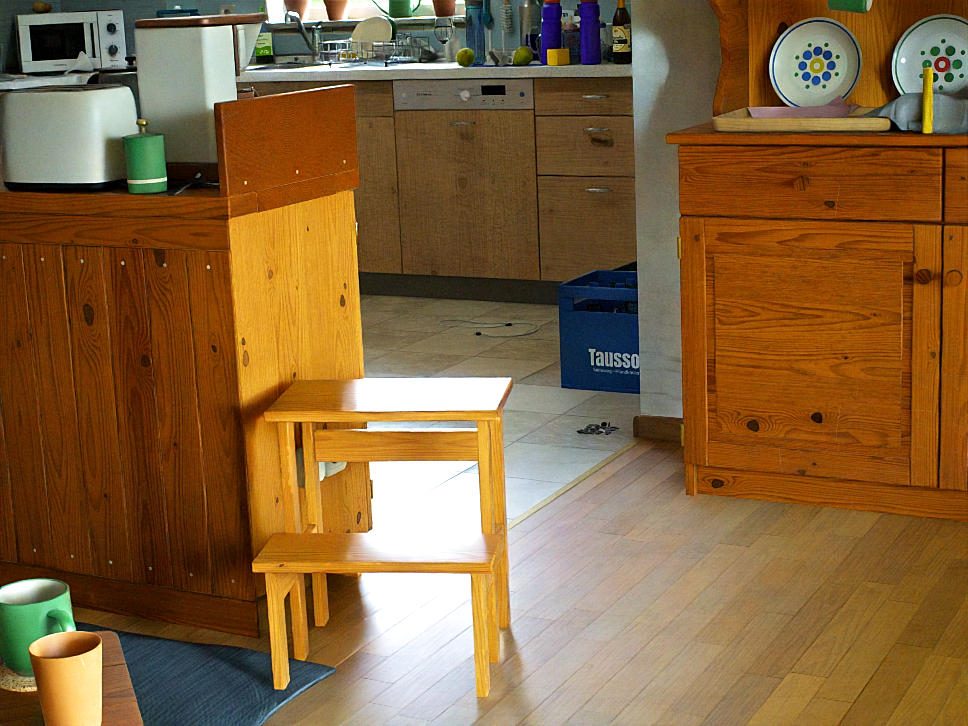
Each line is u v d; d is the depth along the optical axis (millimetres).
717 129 3765
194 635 3257
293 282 3256
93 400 3294
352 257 3443
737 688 2910
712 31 4201
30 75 7303
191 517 3241
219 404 3150
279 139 3166
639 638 3149
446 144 6401
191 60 3217
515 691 2938
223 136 3013
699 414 3913
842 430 3763
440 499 4051
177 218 3107
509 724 2808
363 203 6628
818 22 4034
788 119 3689
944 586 3340
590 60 6064
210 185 3168
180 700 2942
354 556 2914
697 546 3640
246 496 3167
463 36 6909
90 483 3344
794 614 3232
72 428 3335
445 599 3393
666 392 4469
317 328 3342
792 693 2879
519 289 6446
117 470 3303
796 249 3728
